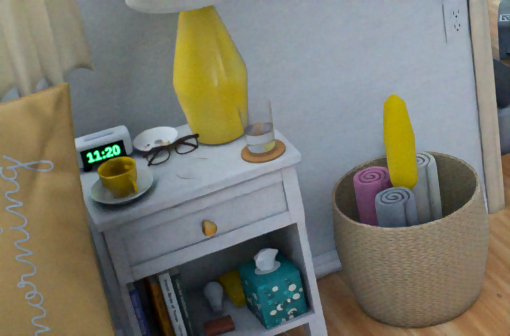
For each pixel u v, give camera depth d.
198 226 2.357
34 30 2.214
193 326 2.521
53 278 1.948
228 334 2.573
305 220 2.966
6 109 1.959
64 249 1.969
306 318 2.619
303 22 2.735
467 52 3.026
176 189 2.303
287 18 2.707
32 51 2.242
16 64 2.153
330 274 3.071
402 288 2.732
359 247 2.716
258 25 2.674
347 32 2.811
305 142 2.873
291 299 2.590
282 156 2.391
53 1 2.225
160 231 2.312
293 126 2.836
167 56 2.578
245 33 2.664
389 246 2.678
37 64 2.271
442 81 3.021
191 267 2.719
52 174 1.967
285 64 2.755
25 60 2.152
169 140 2.492
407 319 2.807
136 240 2.289
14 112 1.955
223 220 2.385
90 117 2.530
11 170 1.920
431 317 2.809
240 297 2.664
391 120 2.690
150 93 2.591
